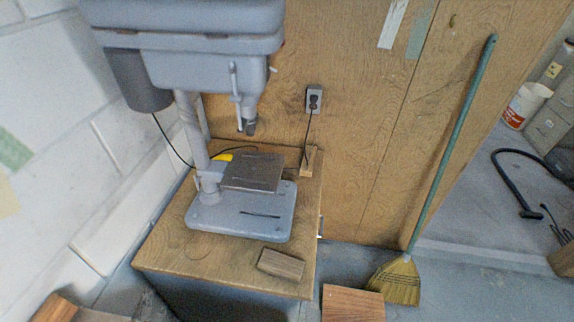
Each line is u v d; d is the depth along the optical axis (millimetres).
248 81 527
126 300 790
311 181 1010
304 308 786
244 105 597
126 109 699
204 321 1091
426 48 834
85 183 600
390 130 1060
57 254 555
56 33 498
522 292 1445
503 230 1749
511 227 1767
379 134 1082
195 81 550
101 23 481
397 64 883
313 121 1097
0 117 426
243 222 826
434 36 808
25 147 466
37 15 462
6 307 467
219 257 773
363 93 974
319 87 968
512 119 2629
